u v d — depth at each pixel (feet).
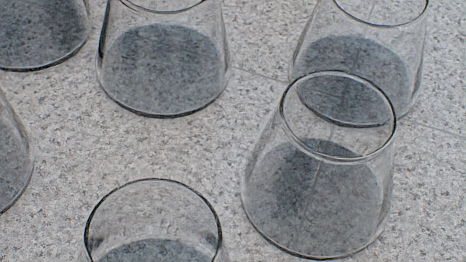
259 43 1.692
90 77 1.586
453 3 1.833
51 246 1.331
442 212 1.446
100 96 1.556
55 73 1.585
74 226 1.360
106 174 1.436
